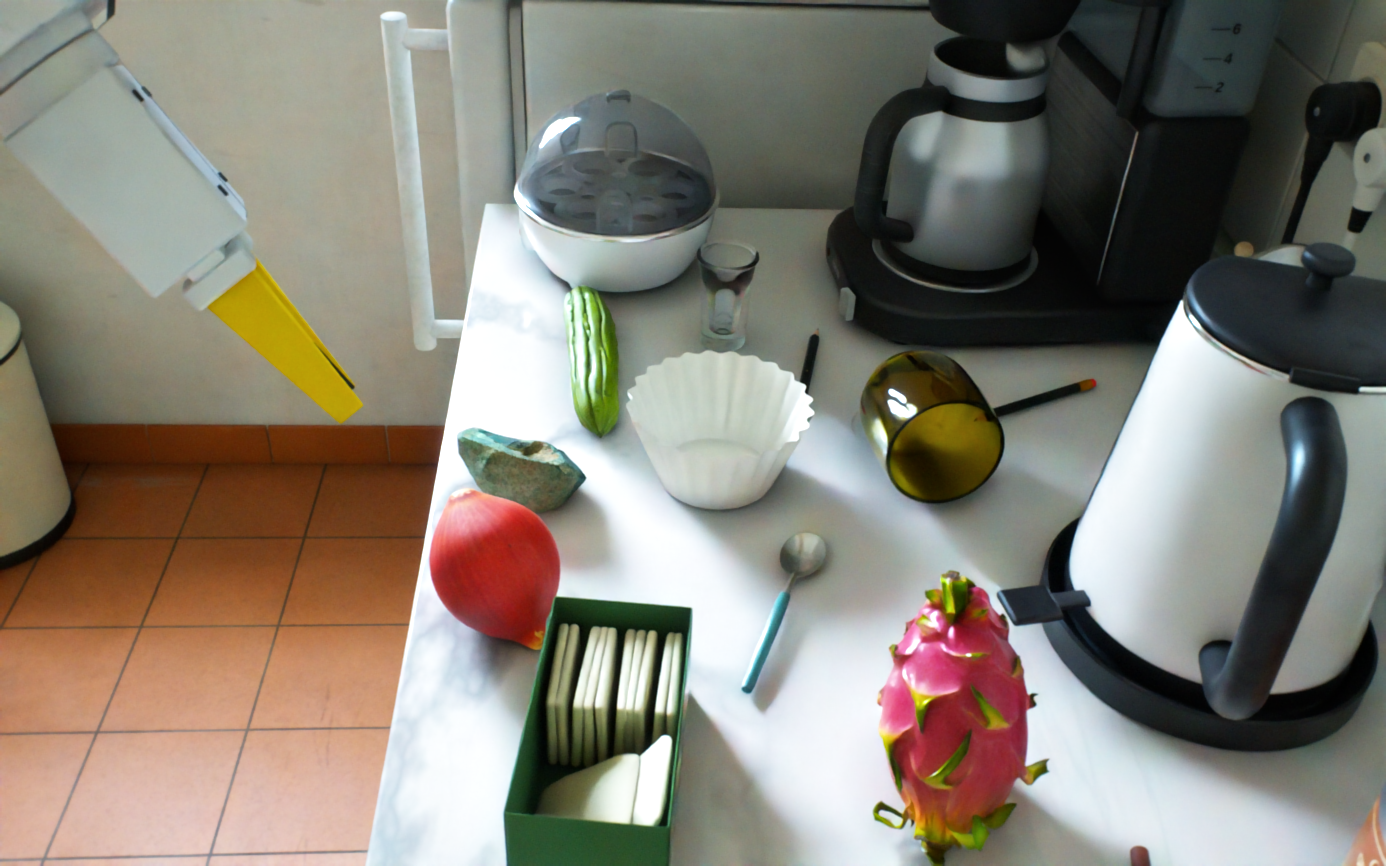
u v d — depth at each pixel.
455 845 0.623
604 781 0.617
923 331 0.977
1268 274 0.649
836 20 1.114
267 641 1.951
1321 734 0.694
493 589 0.692
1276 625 0.580
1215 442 0.629
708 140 1.172
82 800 1.714
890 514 0.835
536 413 0.906
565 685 0.640
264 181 1.982
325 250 2.055
